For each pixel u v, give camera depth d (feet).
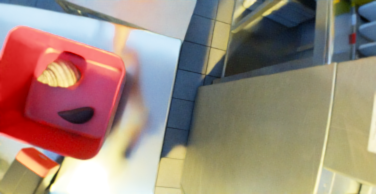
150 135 1.130
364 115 0.803
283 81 1.459
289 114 1.328
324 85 1.076
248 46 3.792
